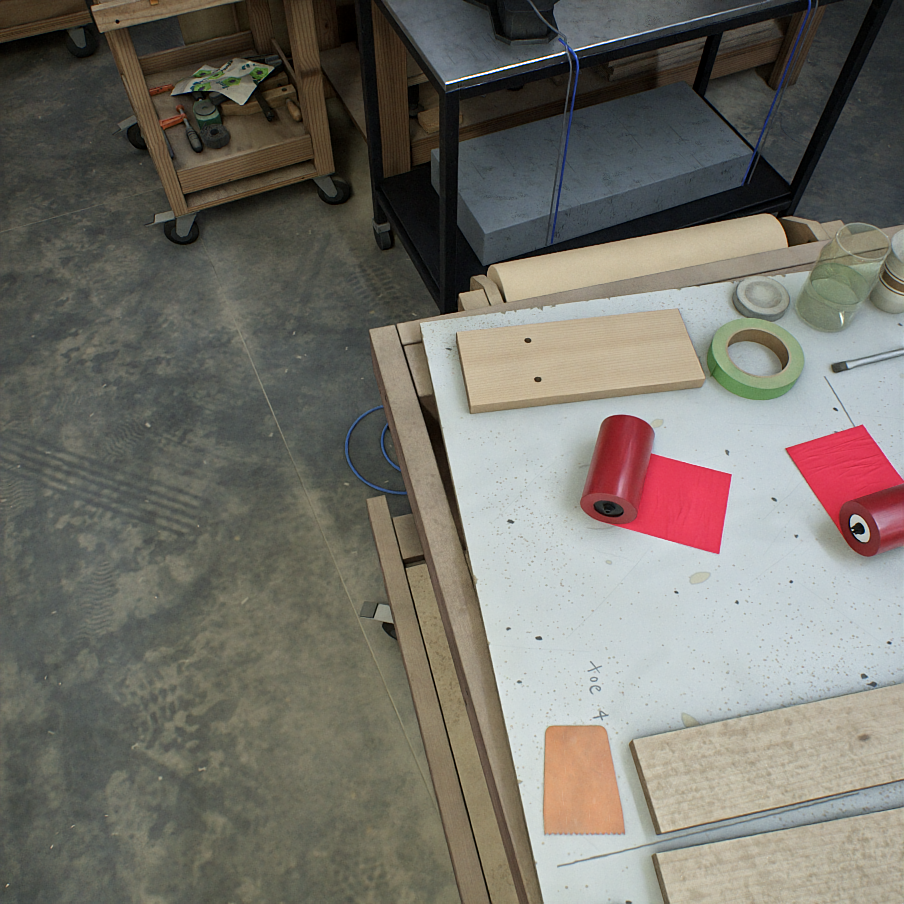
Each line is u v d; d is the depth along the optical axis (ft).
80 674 5.206
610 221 6.320
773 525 3.078
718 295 3.700
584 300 3.763
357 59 7.875
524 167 6.246
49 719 5.055
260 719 5.062
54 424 6.229
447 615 2.972
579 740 2.650
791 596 2.926
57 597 5.482
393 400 3.455
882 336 3.576
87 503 5.865
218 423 6.241
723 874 2.395
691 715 2.700
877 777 2.541
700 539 3.044
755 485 3.170
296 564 5.620
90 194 7.607
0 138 8.033
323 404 6.341
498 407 3.329
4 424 6.226
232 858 4.648
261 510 5.842
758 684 2.757
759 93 8.482
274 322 6.784
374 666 5.243
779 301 3.614
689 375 3.377
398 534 4.863
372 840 4.701
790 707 2.654
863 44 5.510
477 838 3.981
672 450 3.254
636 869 2.457
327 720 5.060
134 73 5.795
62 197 7.583
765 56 8.237
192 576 5.568
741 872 2.398
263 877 4.597
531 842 2.495
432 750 4.199
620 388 3.342
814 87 8.542
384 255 7.204
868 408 3.369
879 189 7.700
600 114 6.597
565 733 2.662
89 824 4.739
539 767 2.611
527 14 4.495
